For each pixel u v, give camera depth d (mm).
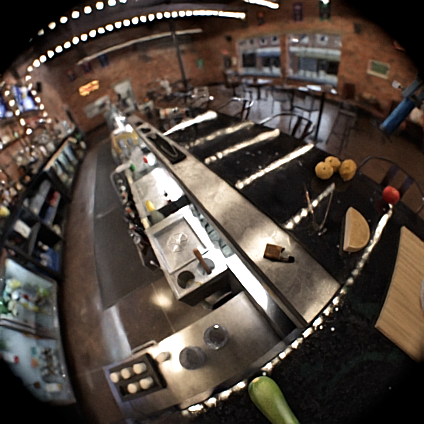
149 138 1018
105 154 4014
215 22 5938
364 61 2577
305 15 2767
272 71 6270
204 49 8197
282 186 499
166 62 7811
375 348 168
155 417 165
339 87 4119
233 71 7459
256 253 387
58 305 1296
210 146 742
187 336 500
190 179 617
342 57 3135
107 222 2088
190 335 502
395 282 224
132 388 329
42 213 1900
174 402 336
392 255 276
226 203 507
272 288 315
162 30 6003
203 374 404
